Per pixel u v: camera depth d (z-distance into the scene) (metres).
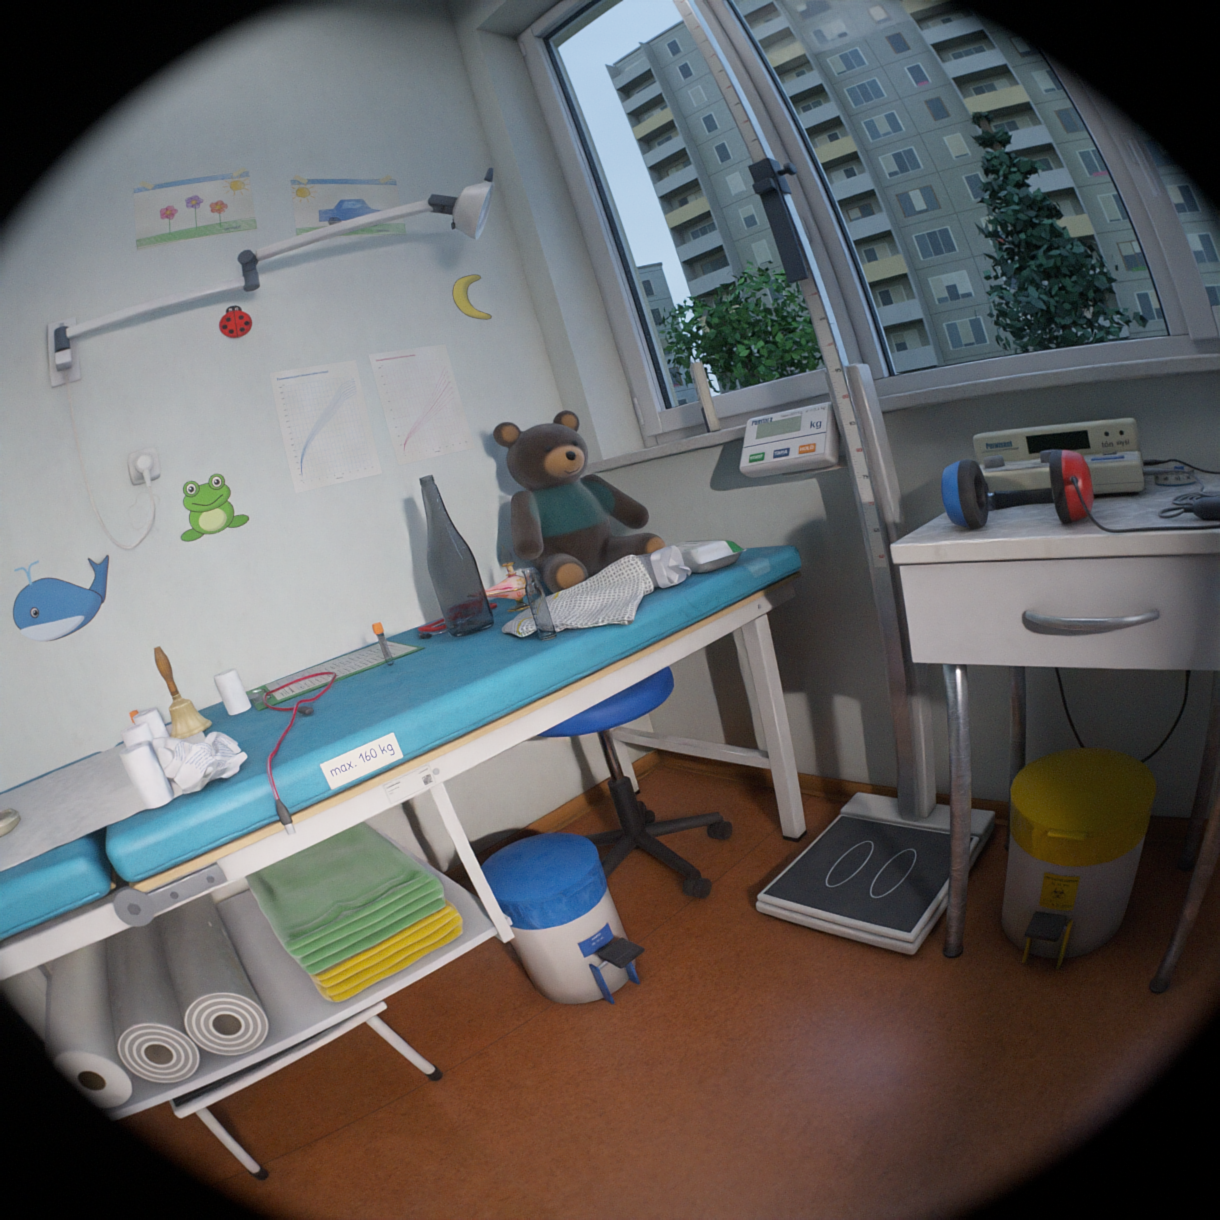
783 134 1.098
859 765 1.432
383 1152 0.658
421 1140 0.689
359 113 1.228
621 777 1.350
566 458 1.327
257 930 0.927
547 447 1.331
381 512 1.386
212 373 1.104
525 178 1.488
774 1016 0.864
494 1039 0.928
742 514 1.432
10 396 0.799
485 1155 0.656
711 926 1.145
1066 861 0.710
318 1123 0.715
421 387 1.438
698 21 0.805
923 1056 0.679
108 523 0.981
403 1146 0.674
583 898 0.963
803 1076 0.718
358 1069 0.860
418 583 1.450
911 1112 0.584
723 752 1.430
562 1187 0.583
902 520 1.072
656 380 1.670
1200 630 0.456
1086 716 0.989
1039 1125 0.465
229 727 0.885
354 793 0.713
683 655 1.097
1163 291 0.720
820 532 1.305
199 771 0.637
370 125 1.257
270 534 1.218
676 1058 0.820
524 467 1.351
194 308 1.054
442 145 1.410
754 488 1.384
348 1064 0.873
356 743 0.713
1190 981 0.550
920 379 1.166
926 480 1.095
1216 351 0.689
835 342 0.979
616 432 1.710
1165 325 0.764
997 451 0.867
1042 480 0.717
